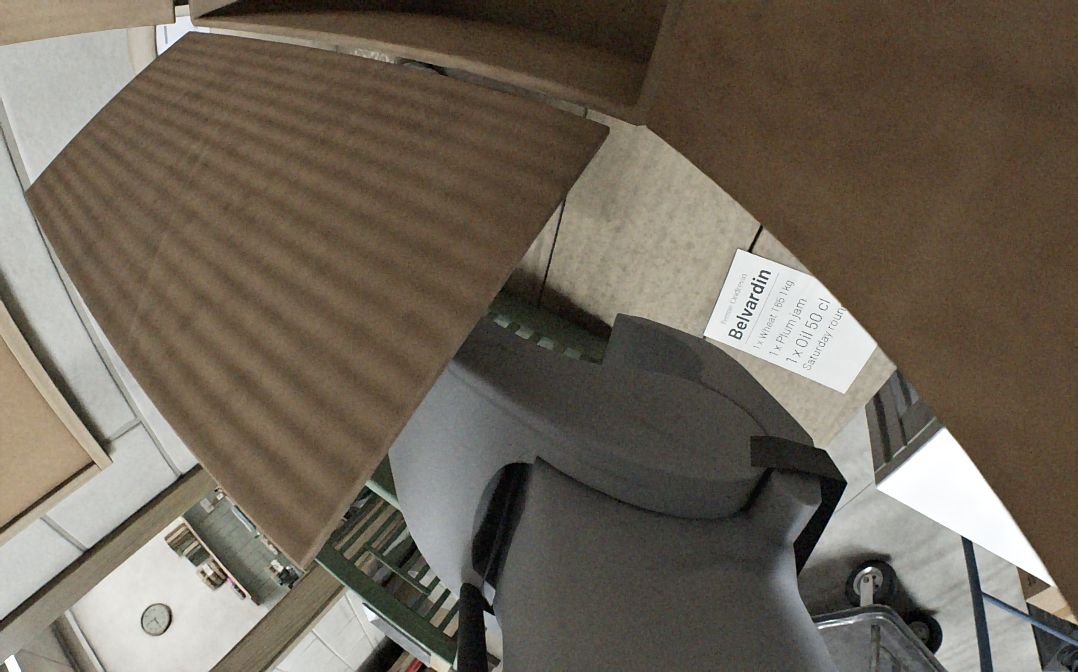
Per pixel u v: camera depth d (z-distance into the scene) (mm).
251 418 71
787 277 258
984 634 536
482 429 98
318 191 92
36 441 365
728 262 278
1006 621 910
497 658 4323
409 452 131
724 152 58
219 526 3630
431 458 117
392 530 1639
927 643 1009
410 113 99
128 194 106
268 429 70
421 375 71
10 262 296
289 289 82
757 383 114
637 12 226
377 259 82
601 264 335
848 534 1197
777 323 276
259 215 92
